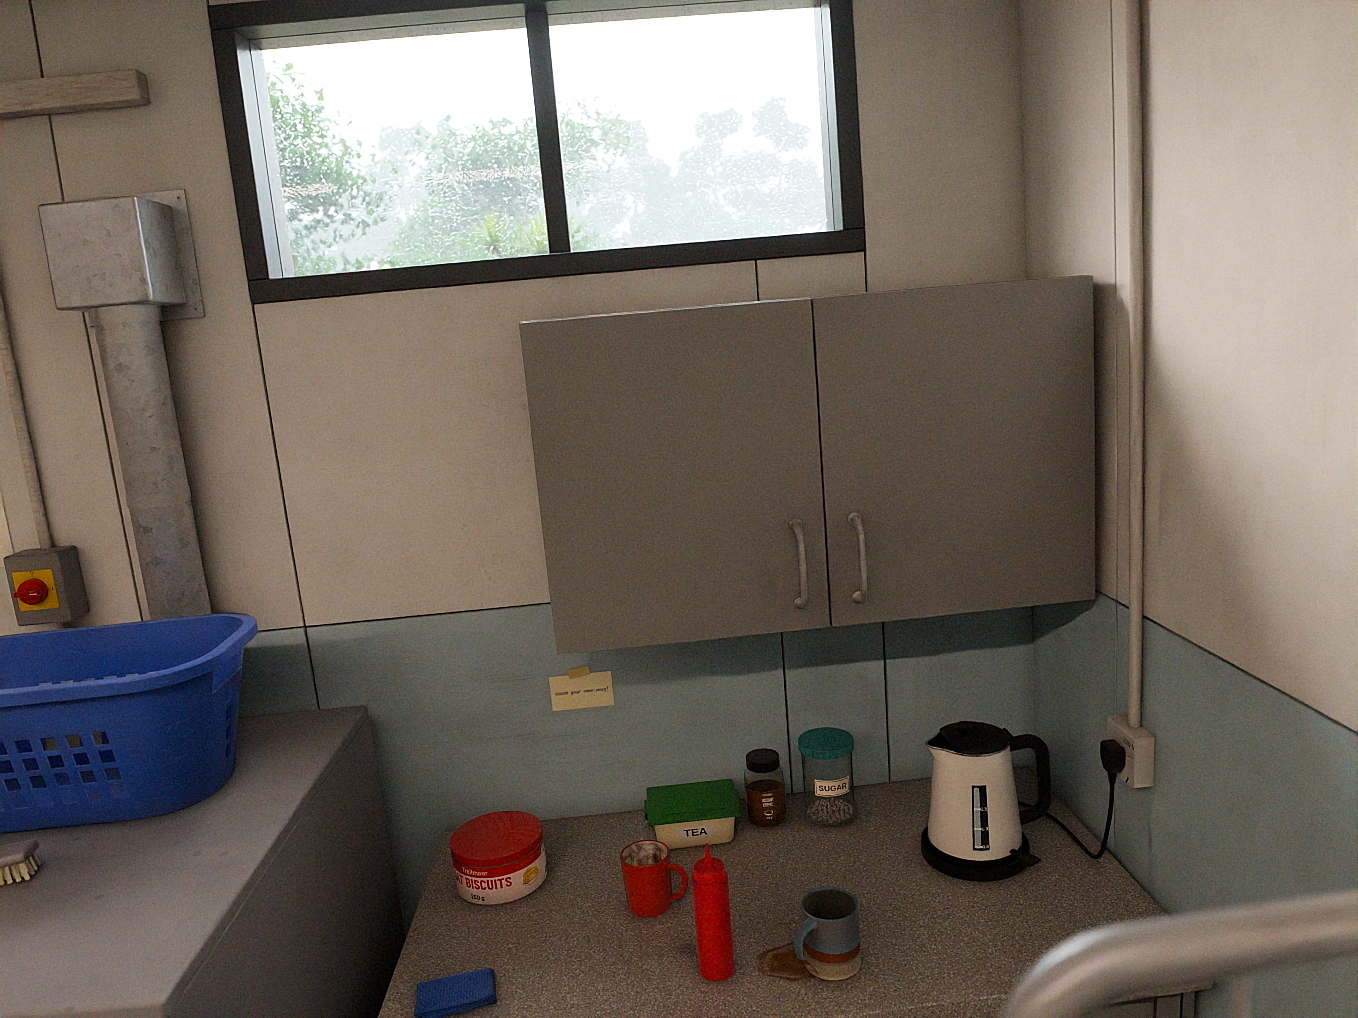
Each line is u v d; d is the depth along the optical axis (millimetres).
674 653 1786
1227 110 1091
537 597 1750
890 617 1481
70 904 1062
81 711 1193
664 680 1794
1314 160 961
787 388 1406
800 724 1827
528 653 1768
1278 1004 1144
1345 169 920
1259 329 1077
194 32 1542
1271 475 1081
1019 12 1611
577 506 1419
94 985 913
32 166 1562
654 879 1475
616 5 1612
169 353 1631
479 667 1767
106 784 1234
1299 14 957
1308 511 1024
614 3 1601
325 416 1668
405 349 1656
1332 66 921
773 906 1490
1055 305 1409
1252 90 1044
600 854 1686
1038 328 1413
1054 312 1411
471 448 1694
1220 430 1170
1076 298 1409
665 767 1826
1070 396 1435
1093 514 1471
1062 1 1456
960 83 1632
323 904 1323
